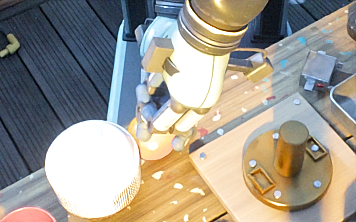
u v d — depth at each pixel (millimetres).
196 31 566
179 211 919
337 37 1090
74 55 2136
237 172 930
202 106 601
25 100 2036
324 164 915
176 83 593
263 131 968
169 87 602
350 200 899
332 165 931
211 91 589
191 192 935
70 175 840
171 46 591
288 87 1035
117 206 872
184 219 912
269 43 1789
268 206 898
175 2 778
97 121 889
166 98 688
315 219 885
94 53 2135
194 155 949
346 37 1089
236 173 929
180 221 910
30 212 831
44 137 1955
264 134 946
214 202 925
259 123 976
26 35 2189
